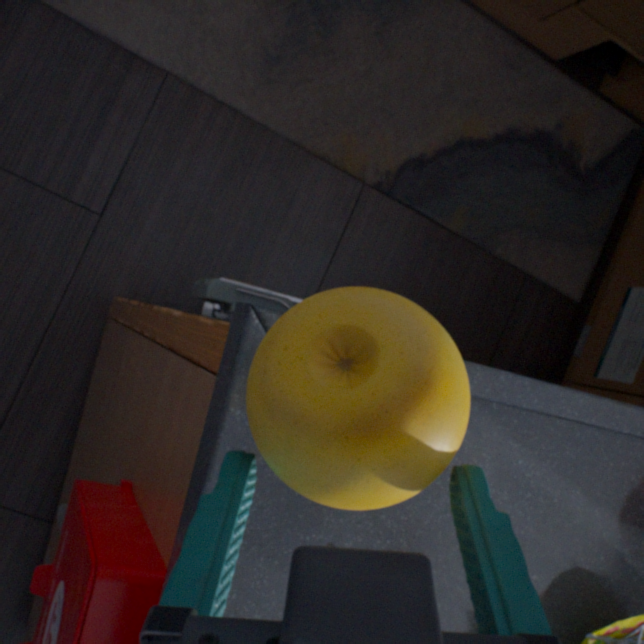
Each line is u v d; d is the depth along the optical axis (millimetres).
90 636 450
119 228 1275
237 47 1320
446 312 1503
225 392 401
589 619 508
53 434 1258
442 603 467
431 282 1487
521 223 1544
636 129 1631
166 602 201
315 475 260
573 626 503
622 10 1315
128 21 1254
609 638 492
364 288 279
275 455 267
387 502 272
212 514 243
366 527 446
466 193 1495
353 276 1429
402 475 259
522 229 1546
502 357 1555
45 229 1235
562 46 1498
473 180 1499
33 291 1234
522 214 1543
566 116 1567
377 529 448
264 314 401
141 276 1292
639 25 1334
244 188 1346
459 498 266
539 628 198
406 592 159
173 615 193
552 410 469
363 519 445
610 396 1404
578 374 1505
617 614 516
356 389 254
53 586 599
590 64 1588
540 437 485
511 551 231
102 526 529
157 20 1270
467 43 1476
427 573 167
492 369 453
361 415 250
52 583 607
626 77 1529
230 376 400
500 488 477
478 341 1533
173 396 588
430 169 1465
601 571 509
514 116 1523
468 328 1523
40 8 1212
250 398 275
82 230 1255
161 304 1307
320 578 163
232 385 397
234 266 1348
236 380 398
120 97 1263
